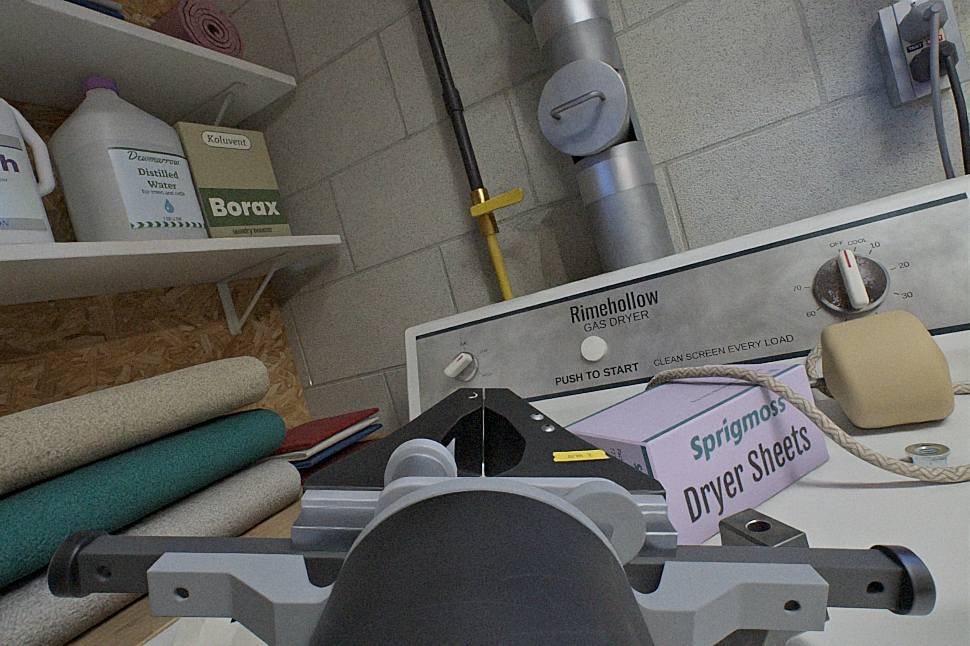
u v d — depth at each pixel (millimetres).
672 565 105
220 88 944
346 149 1020
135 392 568
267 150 1115
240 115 1067
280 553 109
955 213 482
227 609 104
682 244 769
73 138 716
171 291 961
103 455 541
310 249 986
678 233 769
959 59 566
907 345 389
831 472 373
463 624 59
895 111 637
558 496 94
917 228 494
